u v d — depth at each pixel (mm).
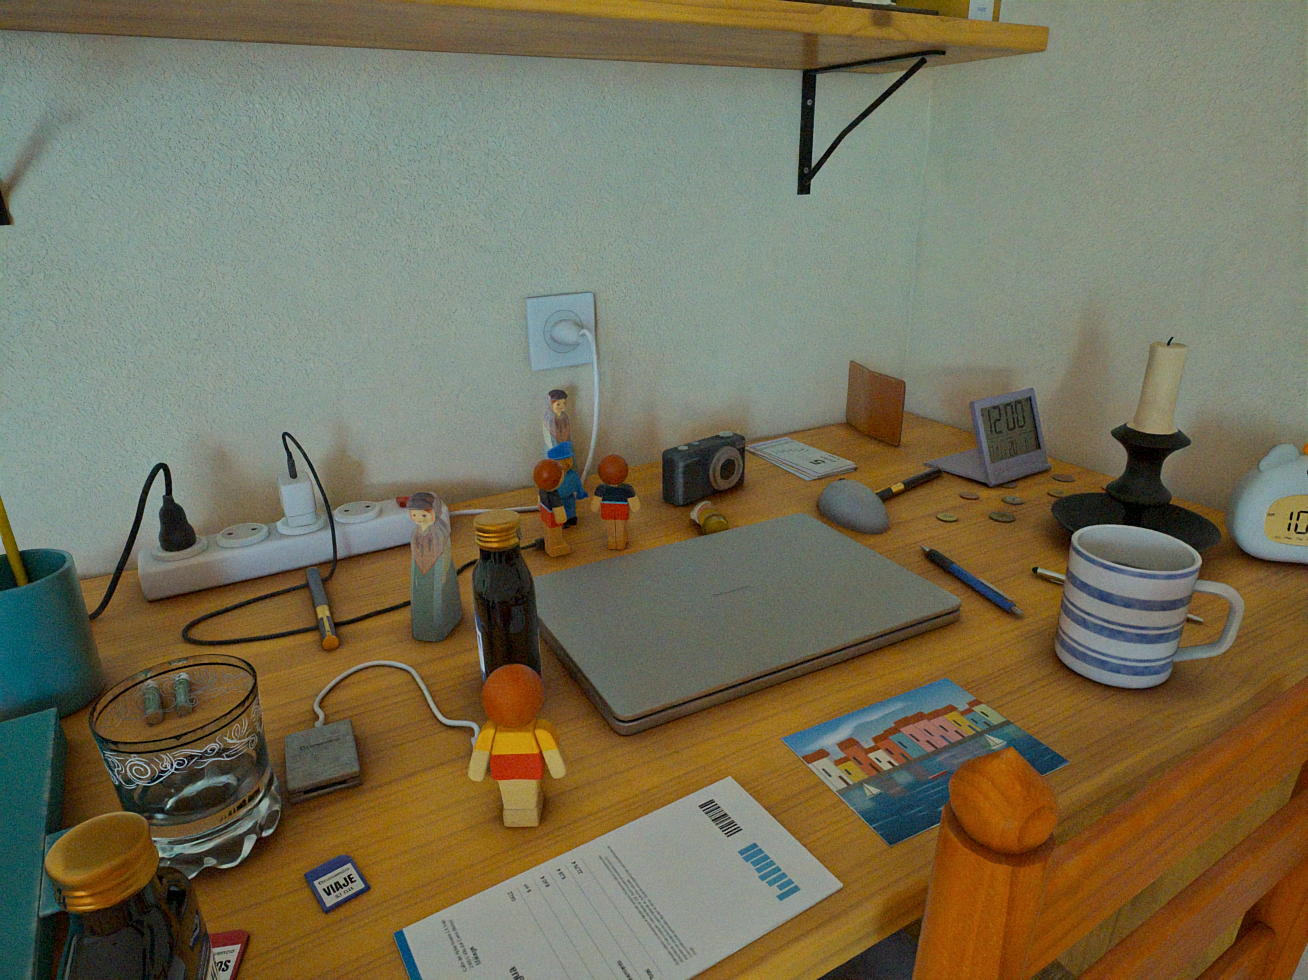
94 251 726
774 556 765
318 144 787
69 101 687
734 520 888
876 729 555
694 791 505
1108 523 861
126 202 727
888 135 1124
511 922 417
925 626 666
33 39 664
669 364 1061
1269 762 404
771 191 1057
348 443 888
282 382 836
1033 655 638
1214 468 911
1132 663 583
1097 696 588
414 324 884
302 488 777
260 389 828
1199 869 962
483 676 574
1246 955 534
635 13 649
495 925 415
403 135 822
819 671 622
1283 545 761
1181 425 933
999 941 272
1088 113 957
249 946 408
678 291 1034
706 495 948
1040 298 1055
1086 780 509
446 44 763
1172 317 919
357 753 542
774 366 1148
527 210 907
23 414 737
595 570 744
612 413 1041
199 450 817
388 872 450
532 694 447
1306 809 490
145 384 777
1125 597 568
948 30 807
